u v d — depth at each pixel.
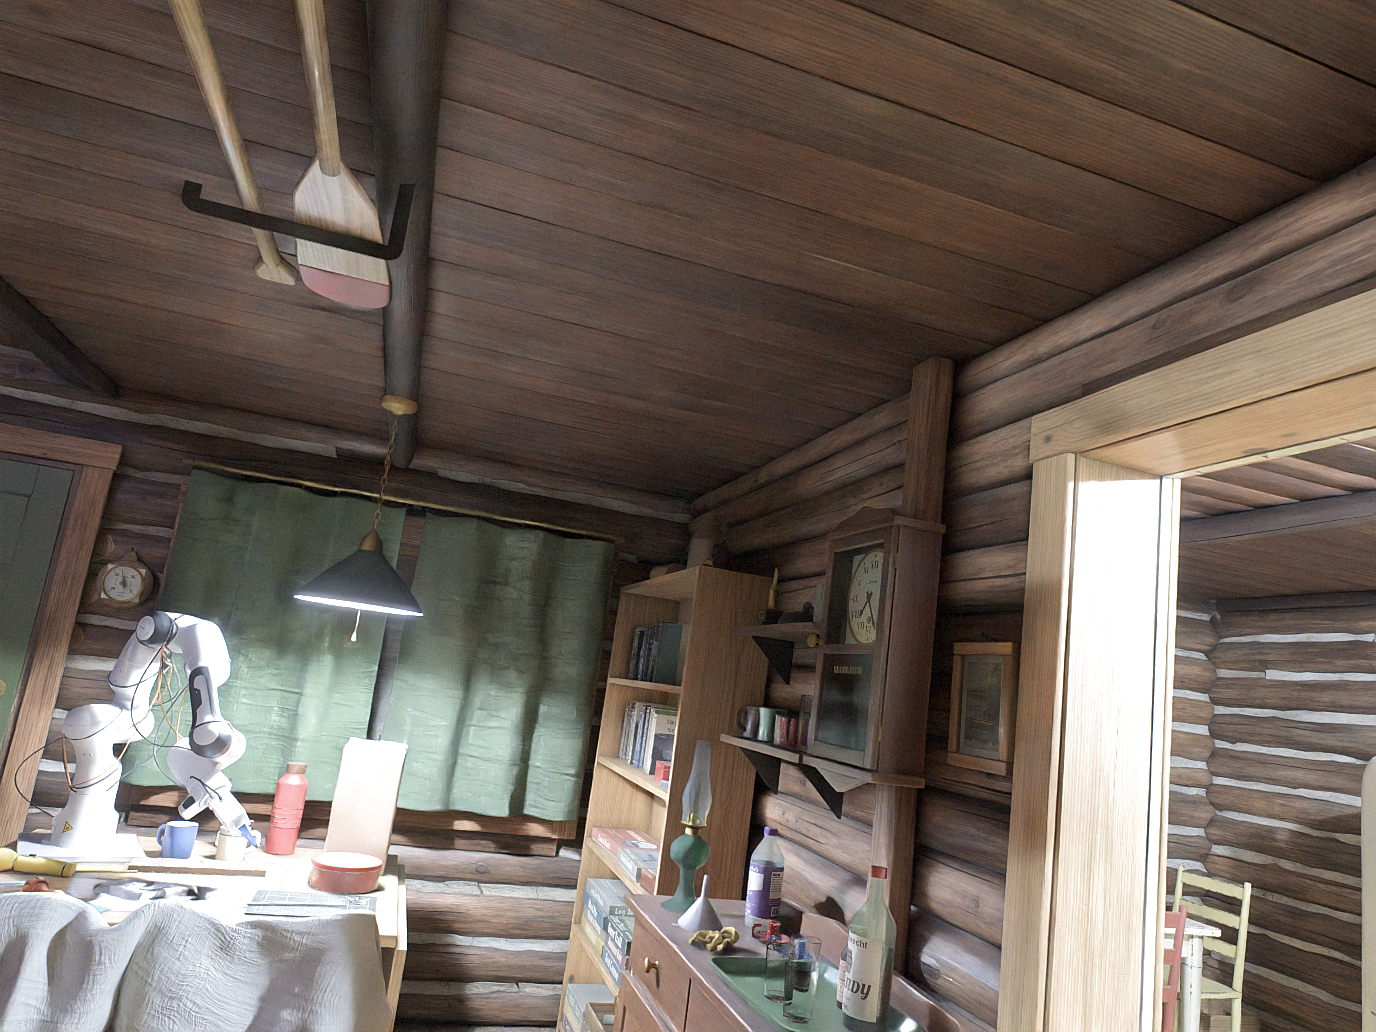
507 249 1.870
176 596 3.254
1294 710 4.431
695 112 1.345
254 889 2.378
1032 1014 1.487
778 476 3.179
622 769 3.267
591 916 3.422
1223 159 1.291
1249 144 1.253
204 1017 1.625
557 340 2.350
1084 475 1.653
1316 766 4.256
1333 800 4.164
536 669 3.656
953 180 1.427
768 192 1.532
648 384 2.604
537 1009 3.609
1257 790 4.536
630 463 3.585
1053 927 1.509
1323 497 2.820
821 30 1.147
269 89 1.429
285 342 2.661
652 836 3.644
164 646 2.487
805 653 2.669
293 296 2.291
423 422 3.378
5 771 3.139
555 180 1.587
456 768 3.534
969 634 1.902
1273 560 3.777
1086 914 1.531
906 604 1.894
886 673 1.860
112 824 2.557
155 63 1.401
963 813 1.822
